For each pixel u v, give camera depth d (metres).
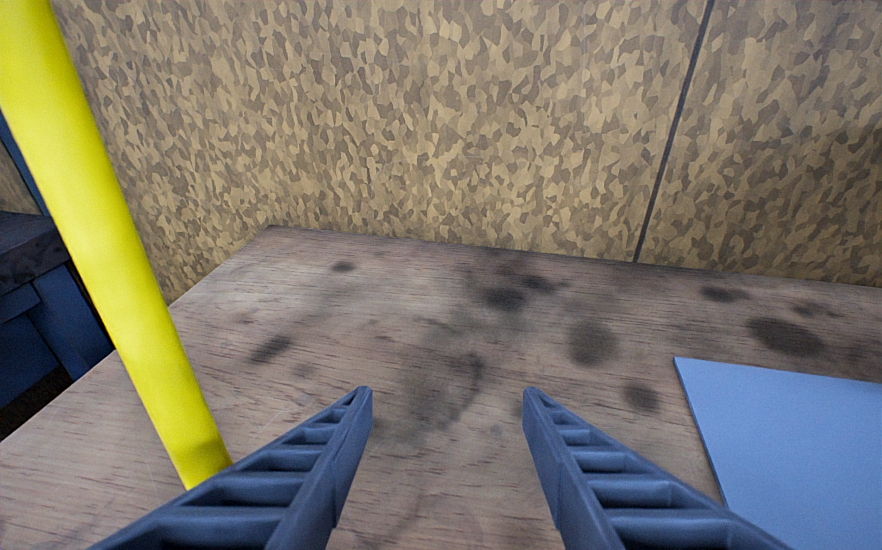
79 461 0.217
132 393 0.254
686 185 0.351
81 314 0.533
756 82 0.305
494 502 0.203
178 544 0.081
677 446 0.231
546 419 0.125
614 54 0.311
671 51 0.304
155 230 0.481
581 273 0.376
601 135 0.342
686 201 0.358
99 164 0.087
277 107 0.379
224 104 0.386
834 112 0.306
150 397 0.108
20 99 0.076
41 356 0.532
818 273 0.371
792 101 0.307
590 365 0.281
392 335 0.302
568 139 0.349
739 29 0.290
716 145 0.331
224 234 0.467
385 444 0.228
